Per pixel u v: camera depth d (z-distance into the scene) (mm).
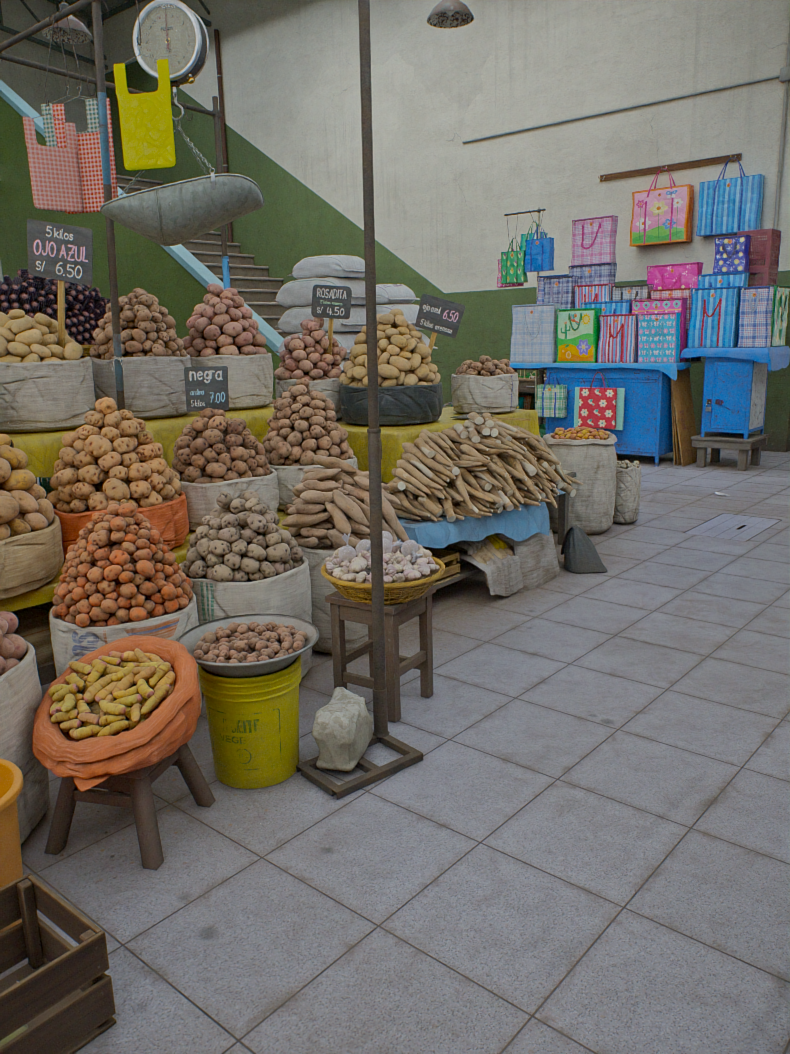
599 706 2906
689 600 4008
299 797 2382
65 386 3446
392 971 1721
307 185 12175
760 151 8172
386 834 2194
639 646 3445
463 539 3881
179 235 2882
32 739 2170
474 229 10471
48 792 2314
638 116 8875
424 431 4130
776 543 5011
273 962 1755
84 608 2564
